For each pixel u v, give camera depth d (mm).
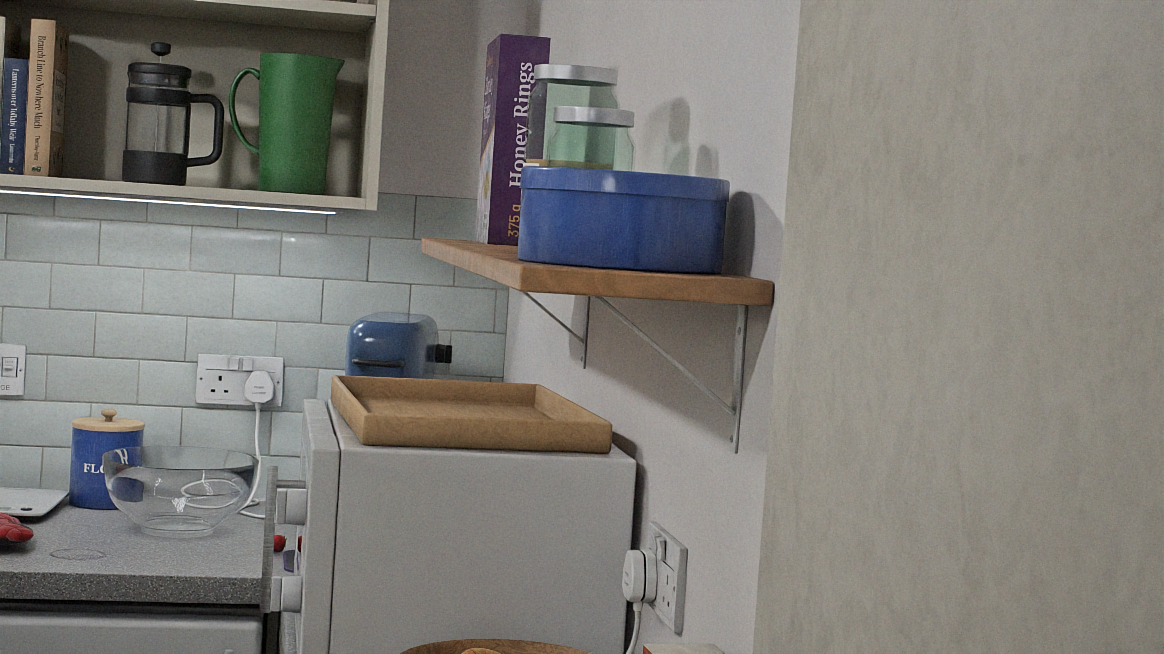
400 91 3023
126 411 2975
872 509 754
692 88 1807
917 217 718
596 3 2385
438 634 1885
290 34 2961
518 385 2315
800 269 892
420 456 1867
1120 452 524
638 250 1487
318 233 3014
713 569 1621
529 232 1535
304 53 2968
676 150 1864
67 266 2940
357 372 2679
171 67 2713
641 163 2037
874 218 775
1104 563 531
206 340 2991
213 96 2777
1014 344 610
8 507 2714
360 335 2678
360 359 2645
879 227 767
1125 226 530
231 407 3007
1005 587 605
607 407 2156
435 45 3028
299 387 3026
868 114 793
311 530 1853
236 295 2995
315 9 2682
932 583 677
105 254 2950
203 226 2978
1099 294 545
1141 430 512
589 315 2309
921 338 705
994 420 624
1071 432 559
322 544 1856
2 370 2923
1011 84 626
